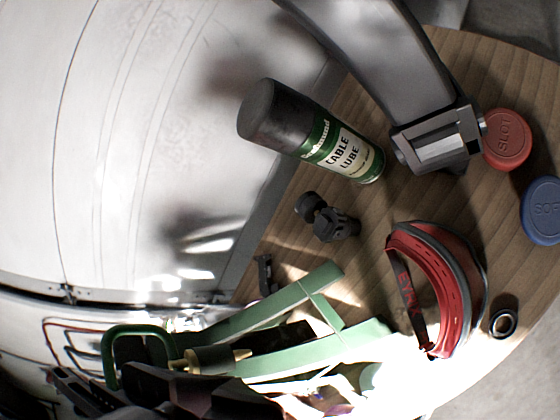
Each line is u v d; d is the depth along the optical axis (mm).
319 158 233
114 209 415
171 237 541
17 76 133
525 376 286
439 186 234
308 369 201
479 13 548
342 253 330
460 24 620
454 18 583
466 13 592
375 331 237
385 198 290
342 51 99
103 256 449
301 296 271
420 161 149
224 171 525
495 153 157
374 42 90
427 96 107
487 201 185
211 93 407
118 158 369
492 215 178
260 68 426
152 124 376
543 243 108
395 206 277
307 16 85
